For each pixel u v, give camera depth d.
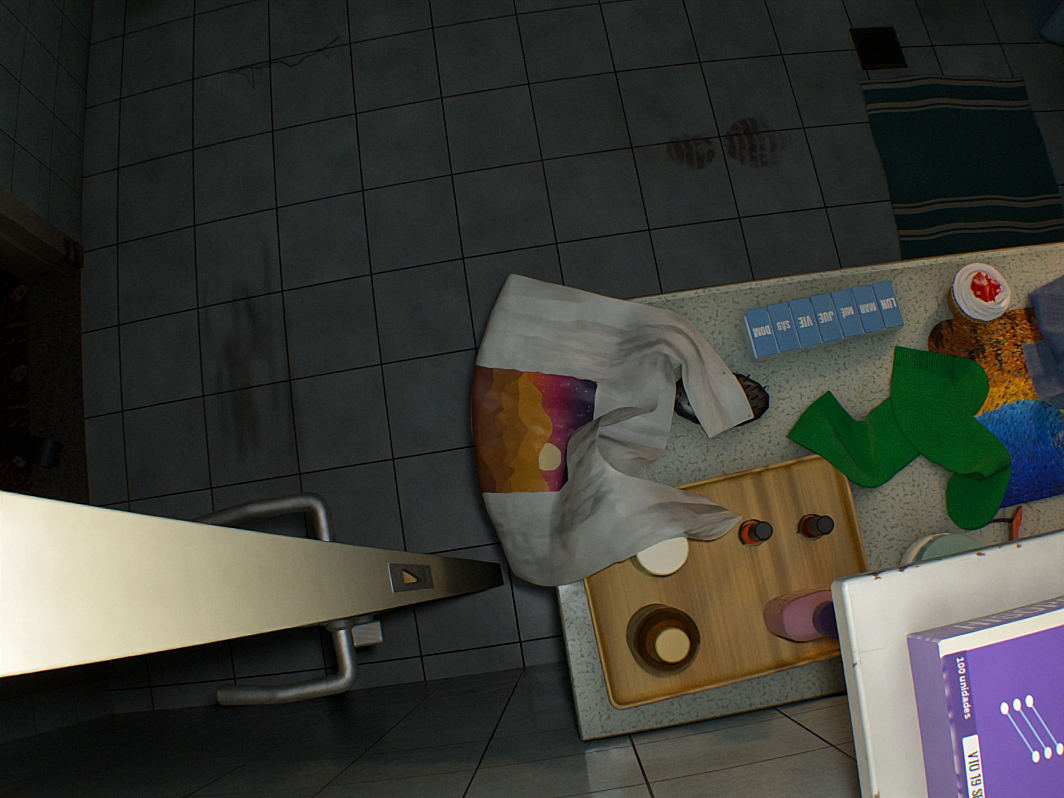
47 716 1.414
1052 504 0.851
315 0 1.927
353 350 1.779
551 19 1.902
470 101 1.869
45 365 1.789
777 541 0.848
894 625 0.351
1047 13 1.896
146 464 1.748
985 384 0.869
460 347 1.776
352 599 0.502
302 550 0.423
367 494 1.730
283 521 1.724
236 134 1.870
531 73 1.878
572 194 1.827
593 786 0.653
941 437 0.859
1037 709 0.309
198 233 1.831
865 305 0.865
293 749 1.016
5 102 1.524
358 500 1.729
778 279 0.896
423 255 1.810
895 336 0.884
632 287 1.791
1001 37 1.888
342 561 0.498
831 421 0.867
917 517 0.853
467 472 1.734
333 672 1.673
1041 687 0.310
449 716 1.146
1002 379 0.871
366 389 1.765
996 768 0.305
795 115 1.853
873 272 0.896
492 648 1.677
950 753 0.311
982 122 1.842
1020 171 1.820
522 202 1.826
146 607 0.246
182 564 0.279
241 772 0.889
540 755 0.804
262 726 1.260
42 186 1.669
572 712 1.032
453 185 1.835
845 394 0.875
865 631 0.351
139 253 1.827
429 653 1.677
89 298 1.812
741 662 0.829
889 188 1.812
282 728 1.216
